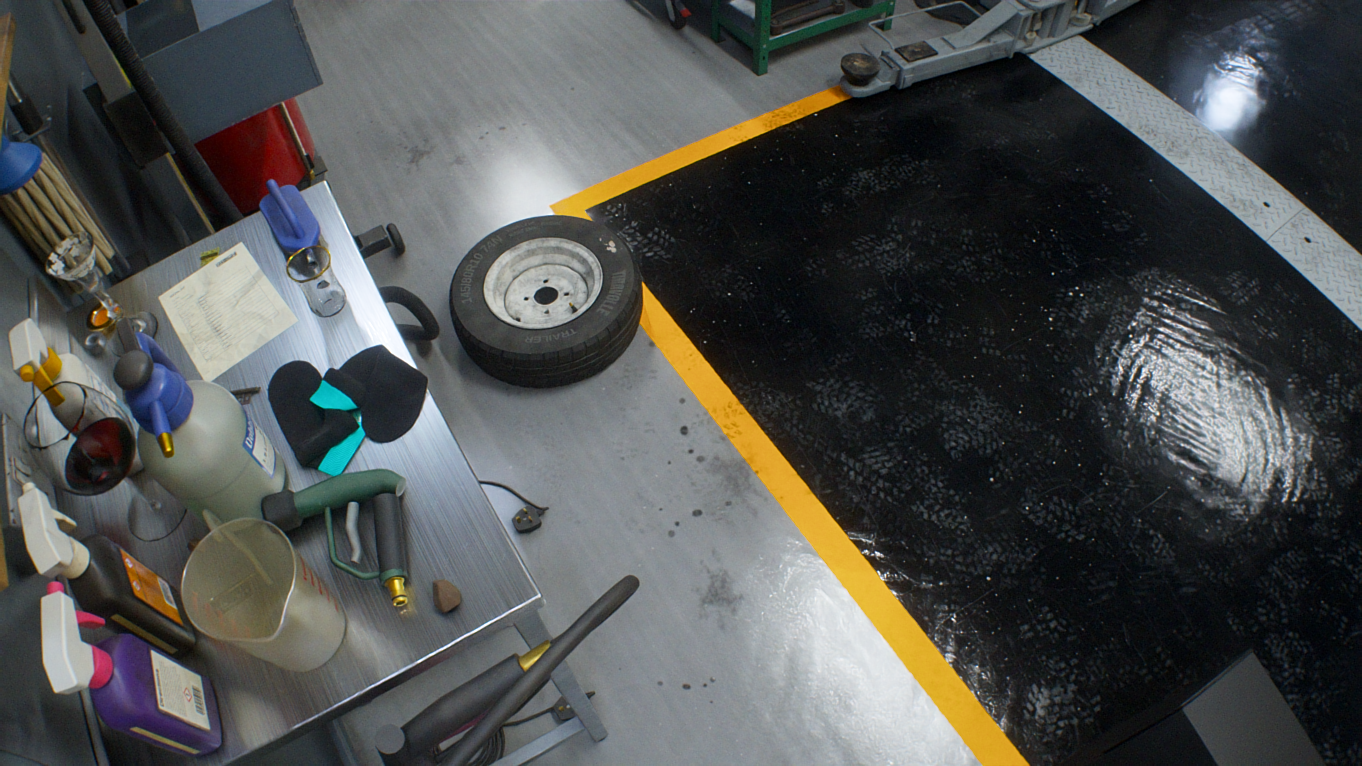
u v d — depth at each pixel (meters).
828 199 2.287
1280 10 3.070
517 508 1.762
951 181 2.330
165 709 0.625
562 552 1.703
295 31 1.490
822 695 1.518
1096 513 1.715
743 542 1.709
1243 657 1.044
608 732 1.486
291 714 0.734
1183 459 1.783
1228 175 2.343
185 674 0.692
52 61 1.470
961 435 1.842
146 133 1.378
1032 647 1.551
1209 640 1.528
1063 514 1.718
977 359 1.963
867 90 2.490
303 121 2.187
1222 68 2.742
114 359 0.993
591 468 1.816
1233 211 2.269
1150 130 2.465
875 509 1.743
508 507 1.764
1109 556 1.655
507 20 2.883
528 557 1.697
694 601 1.637
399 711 1.506
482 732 0.538
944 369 1.948
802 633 1.592
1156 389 1.899
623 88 2.606
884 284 2.104
